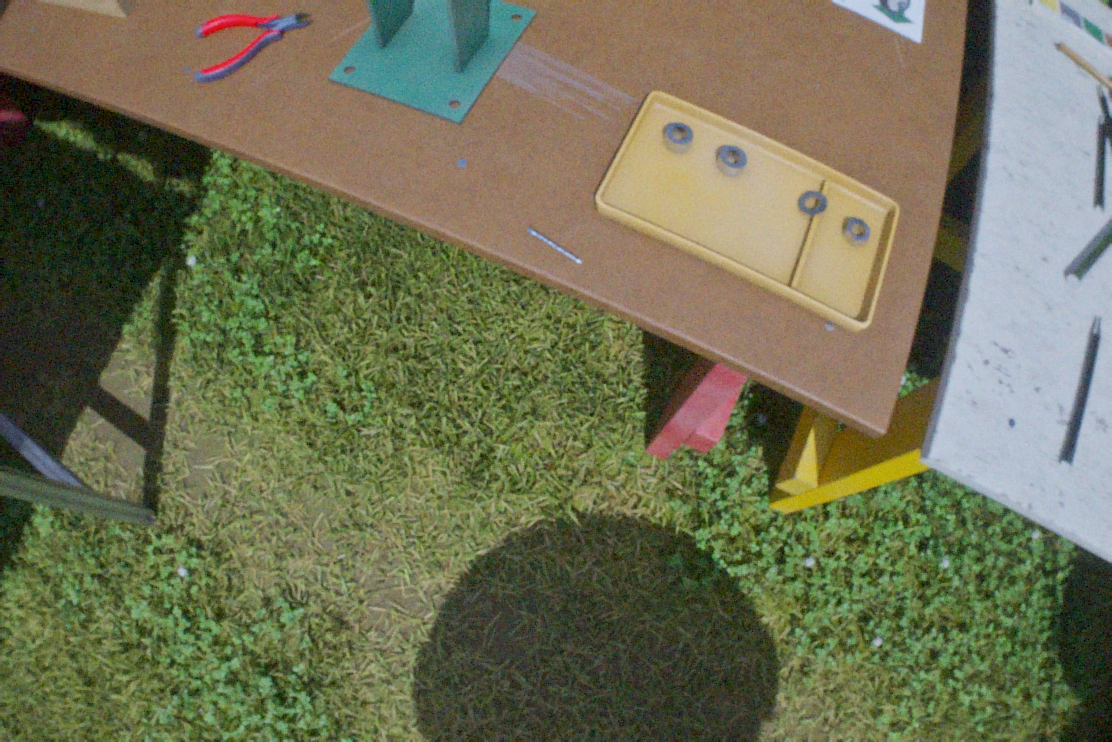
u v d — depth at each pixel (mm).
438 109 542
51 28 599
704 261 511
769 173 529
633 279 507
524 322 1257
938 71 574
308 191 1339
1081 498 460
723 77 560
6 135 1356
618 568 1158
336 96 553
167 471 1202
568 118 545
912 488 1163
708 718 1092
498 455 1193
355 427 1215
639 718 1083
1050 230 528
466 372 1230
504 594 1153
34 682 1045
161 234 1288
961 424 478
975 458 471
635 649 1127
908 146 546
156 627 1096
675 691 1096
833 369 489
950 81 571
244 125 547
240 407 1237
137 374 1254
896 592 1145
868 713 1071
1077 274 500
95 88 567
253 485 1198
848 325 487
